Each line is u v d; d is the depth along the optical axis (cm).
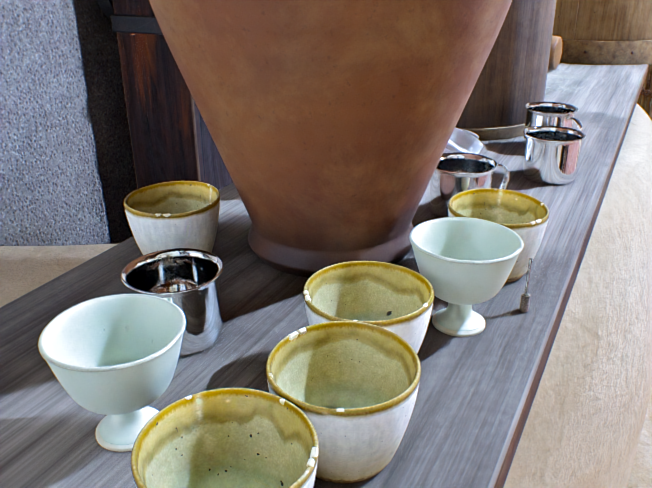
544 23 91.6
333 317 39.9
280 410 33.0
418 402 41.8
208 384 43.6
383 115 46.8
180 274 50.3
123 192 150.5
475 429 39.5
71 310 38.6
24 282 63.2
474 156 70.7
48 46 124.1
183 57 49.1
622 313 86.1
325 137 47.6
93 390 34.3
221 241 64.0
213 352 47.0
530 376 44.2
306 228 54.3
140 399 35.7
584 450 87.6
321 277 45.2
